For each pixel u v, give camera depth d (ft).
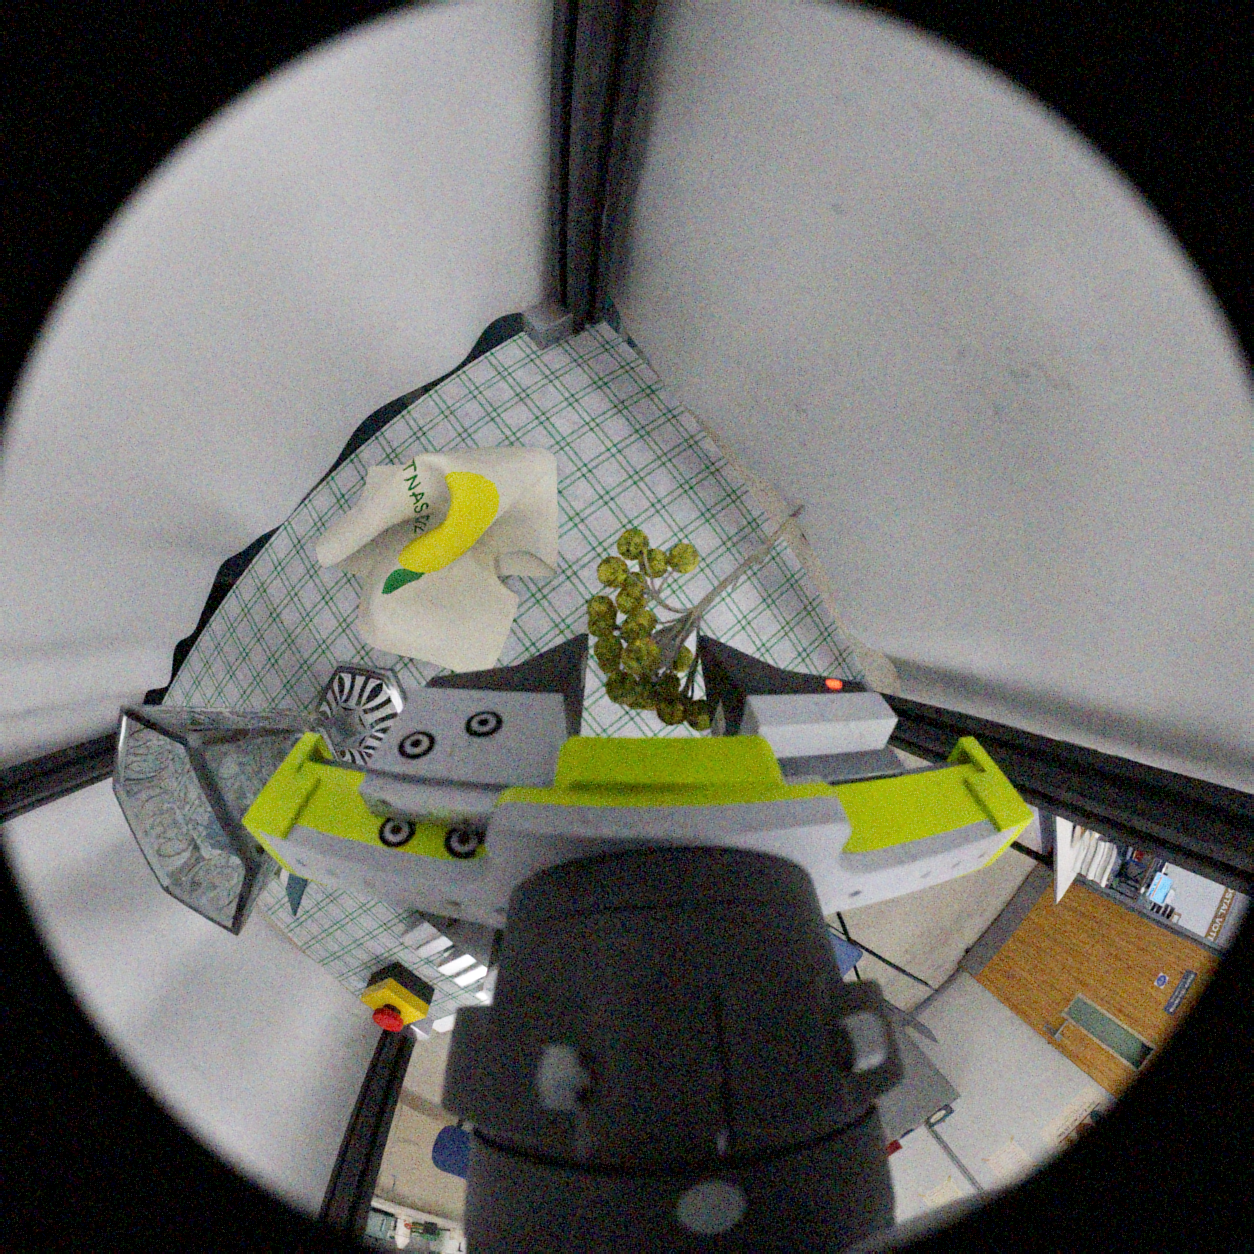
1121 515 0.324
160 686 0.907
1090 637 0.467
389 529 1.072
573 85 0.263
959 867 0.216
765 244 0.518
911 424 0.642
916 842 0.208
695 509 1.238
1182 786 0.242
